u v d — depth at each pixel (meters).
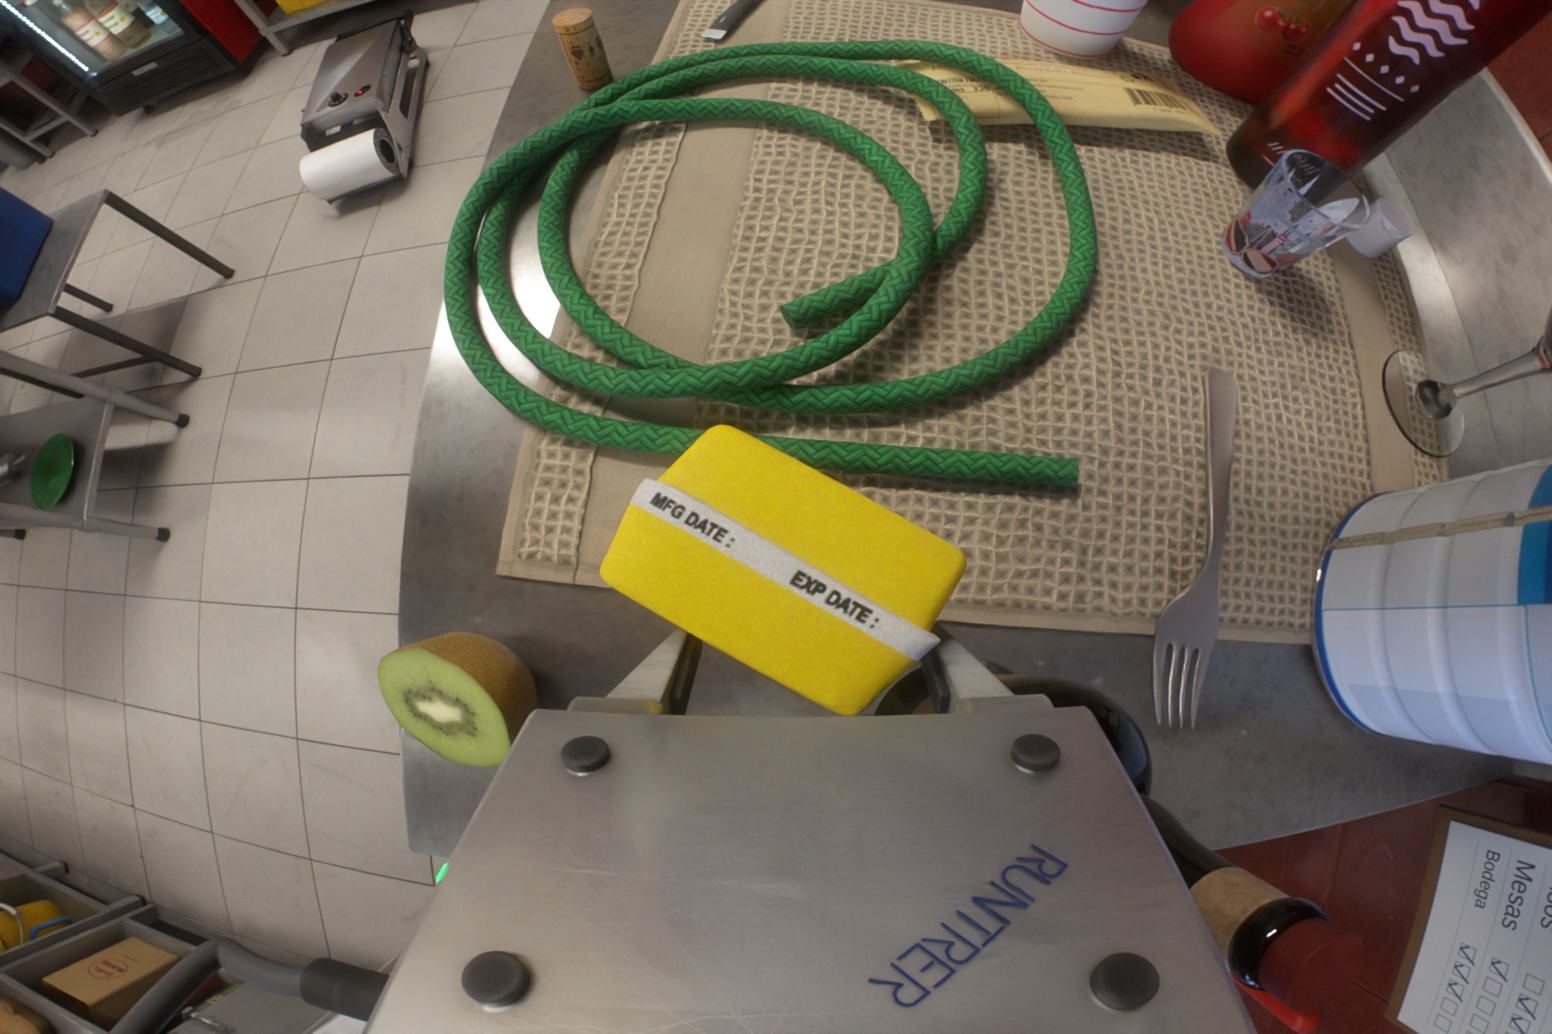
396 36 1.116
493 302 0.222
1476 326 0.219
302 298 1.210
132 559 1.127
